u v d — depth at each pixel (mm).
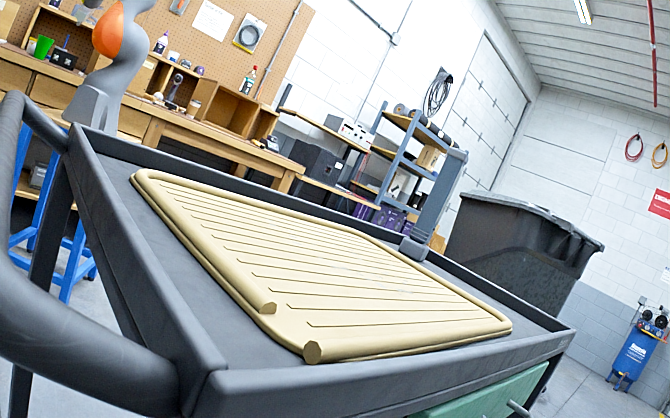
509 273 1760
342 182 3931
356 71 3511
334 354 214
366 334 276
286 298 277
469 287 780
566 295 1892
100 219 240
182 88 2583
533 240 1727
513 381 390
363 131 3455
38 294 97
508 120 5823
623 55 3916
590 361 4708
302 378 145
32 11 1794
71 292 1534
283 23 2859
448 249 2189
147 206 349
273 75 2988
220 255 274
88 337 106
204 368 127
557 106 5806
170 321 147
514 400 455
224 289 256
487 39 4717
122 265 195
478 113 5178
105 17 1277
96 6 1592
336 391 160
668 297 4182
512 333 523
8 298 87
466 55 4440
